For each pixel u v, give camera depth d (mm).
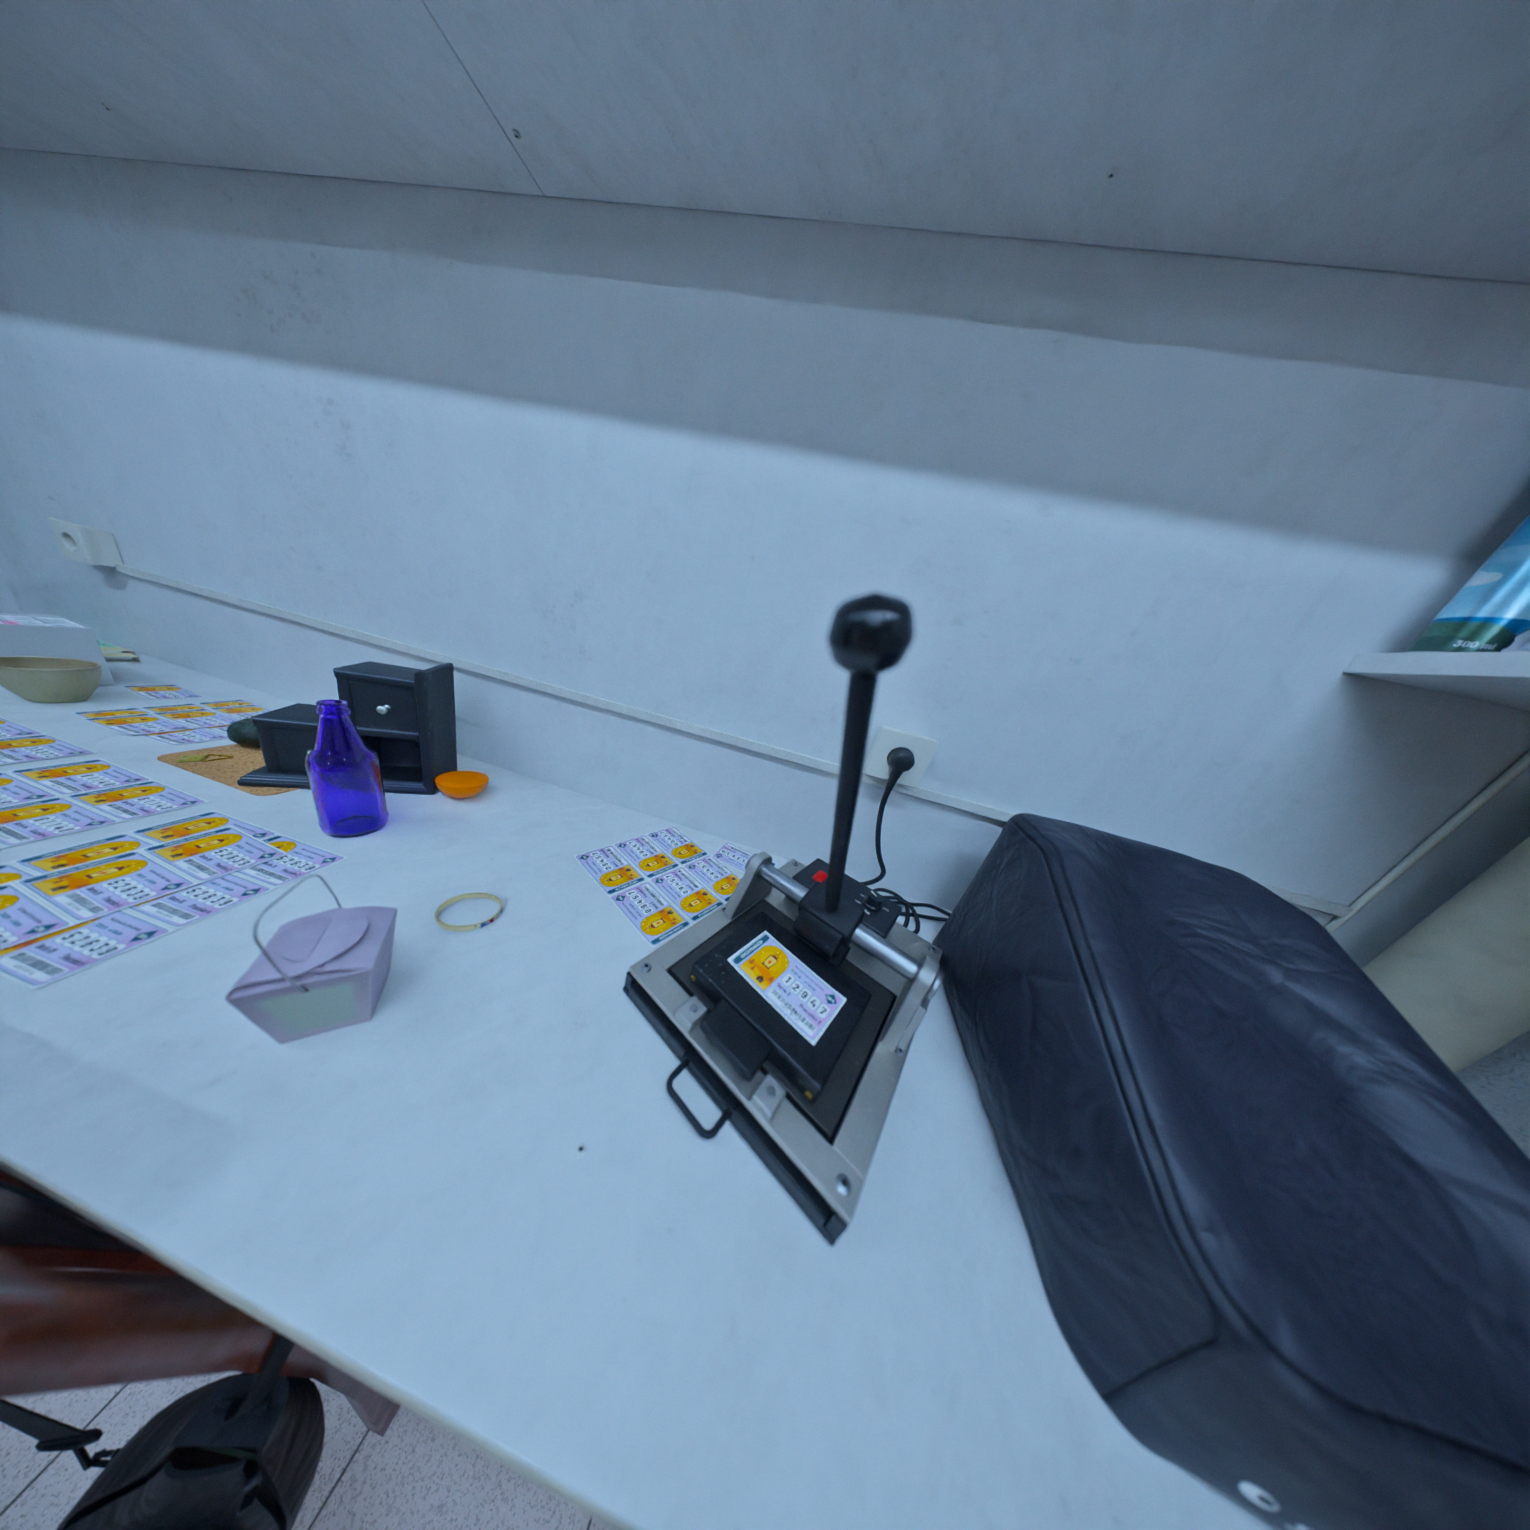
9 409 740
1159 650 469
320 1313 187
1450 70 241
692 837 682
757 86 320
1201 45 253
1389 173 286
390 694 558
